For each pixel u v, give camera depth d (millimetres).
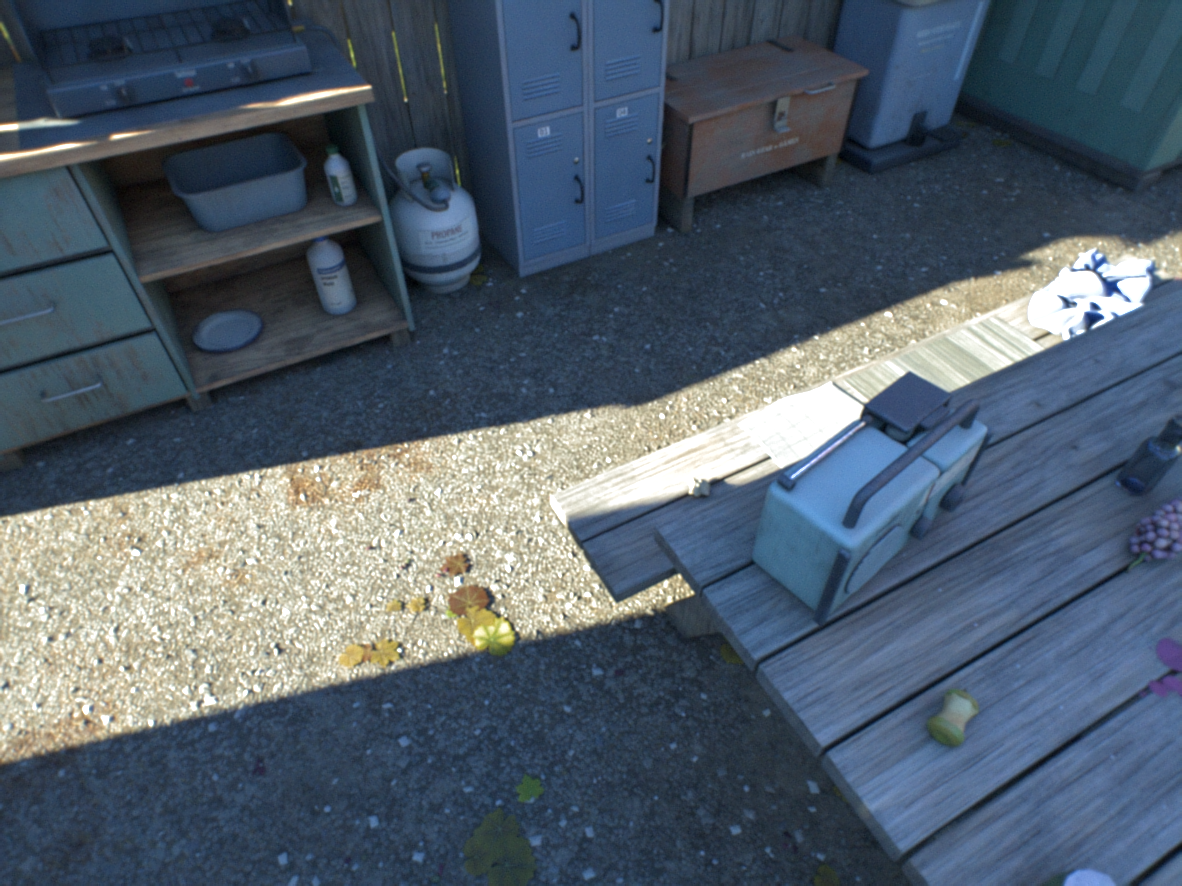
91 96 1838
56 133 1803
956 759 878
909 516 978
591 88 2517
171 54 1944
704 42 3102
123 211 2294
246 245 2155
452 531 2052
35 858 1519
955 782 861
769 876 1469
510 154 2527
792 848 1501
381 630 1848
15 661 1813
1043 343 1885
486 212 2955
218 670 1785
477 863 1487
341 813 1561
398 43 2549
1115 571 1054
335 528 2066
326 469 2217
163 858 1512
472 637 1824
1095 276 1891
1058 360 1355
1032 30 3313
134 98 1880
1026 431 1236
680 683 1740
